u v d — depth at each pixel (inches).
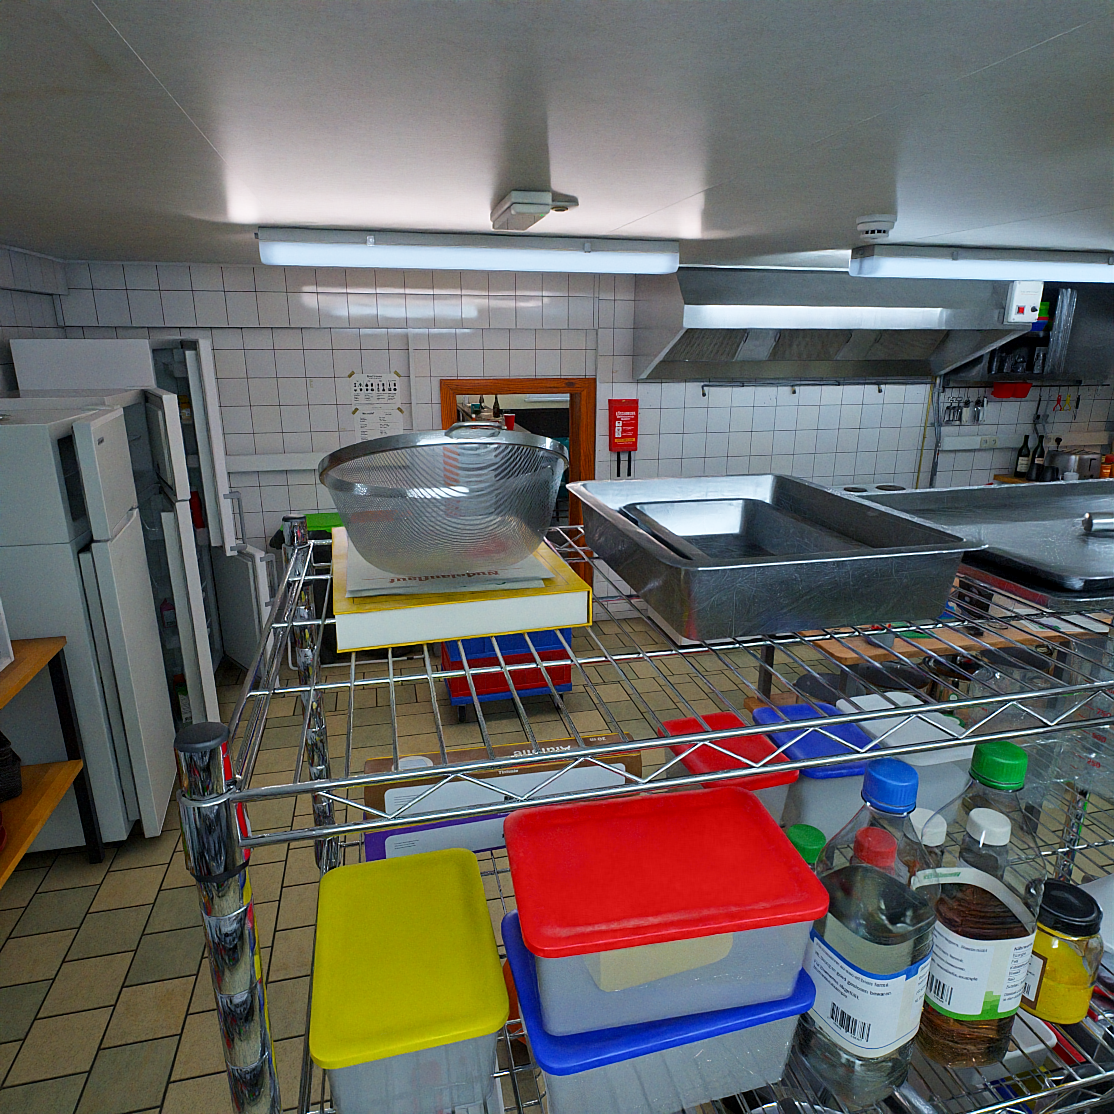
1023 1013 40.89
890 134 54.91
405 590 21.77
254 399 165.76
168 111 49.68
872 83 43.91
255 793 14.39
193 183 73.32
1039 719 18.83
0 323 127.01
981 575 26.44
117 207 87.18
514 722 145.25
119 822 107.29
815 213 89.94
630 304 175.96
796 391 192.22
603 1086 37.74
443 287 165.19
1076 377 194.36
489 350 172.82
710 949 23.00
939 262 122.26
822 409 195.41
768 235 109.46
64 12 34.50
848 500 28.26
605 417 182.22
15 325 132.33
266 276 156.41
